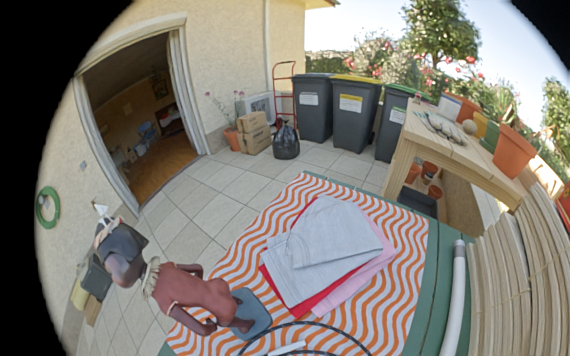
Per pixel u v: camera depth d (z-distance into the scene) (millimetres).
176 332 143
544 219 76
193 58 853
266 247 253
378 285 218
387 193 489
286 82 2442
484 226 468
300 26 1701
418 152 359
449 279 218
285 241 241
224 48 1080
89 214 438
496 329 105
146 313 612
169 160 2011
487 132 331
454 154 264
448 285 212
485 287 163
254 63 1631
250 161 1755
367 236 222
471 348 130
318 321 187
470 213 626
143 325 545
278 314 190
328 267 205
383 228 284
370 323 184
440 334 163
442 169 1100
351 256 213
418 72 2090
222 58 1172
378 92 1390
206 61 1024
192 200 1340
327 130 1964
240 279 216
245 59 1460
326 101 1570
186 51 721
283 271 214
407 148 359
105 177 575
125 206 915
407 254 250
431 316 183
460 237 274
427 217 306
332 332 178
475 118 414
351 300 205
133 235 63
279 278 211
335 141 1888
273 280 212
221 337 159
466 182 713
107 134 1471
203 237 1080
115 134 1801
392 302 202
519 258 111
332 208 269
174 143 2588
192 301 91
